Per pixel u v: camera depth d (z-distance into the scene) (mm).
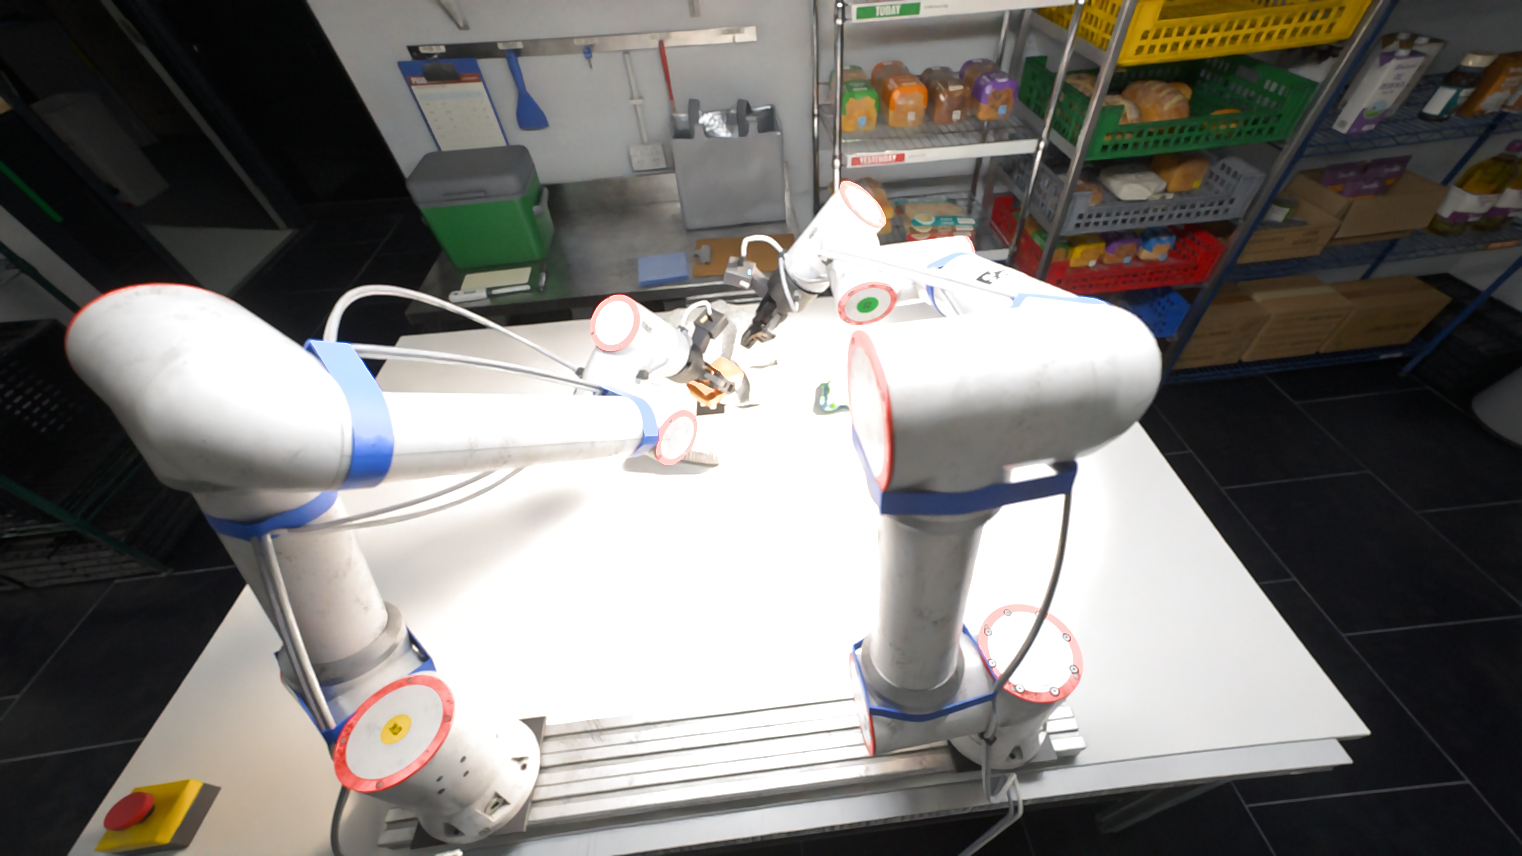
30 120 2601
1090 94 1740
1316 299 2366
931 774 801
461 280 1764
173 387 395
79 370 454
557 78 1798
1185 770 798
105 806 821
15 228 1954
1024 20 1785
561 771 784
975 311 575
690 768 780
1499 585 1945
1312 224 2134
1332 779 1578
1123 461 1172
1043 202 1849
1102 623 941
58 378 2146
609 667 920
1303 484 2243
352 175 3947
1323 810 1532
